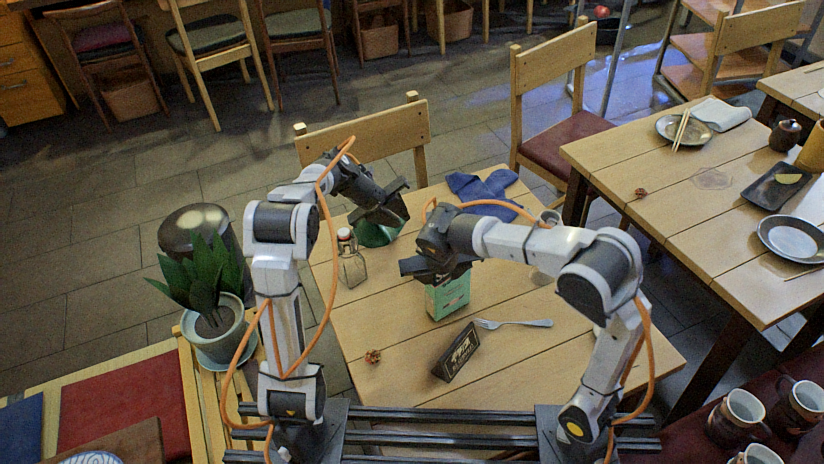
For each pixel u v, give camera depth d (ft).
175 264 3.875
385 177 8.366
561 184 6.108
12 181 8.768
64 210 8.152
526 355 3.355
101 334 6.412
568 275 1.924
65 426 5.383
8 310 6.746
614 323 1.993
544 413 2.981
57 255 7.439
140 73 10.212
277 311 2.371
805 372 4.078
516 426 3.023
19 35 8.693
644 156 4.773
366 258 4.023
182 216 6.004
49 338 6.399
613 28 11.674
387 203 3.442
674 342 5.972
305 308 6.567
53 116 9.922
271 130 9.491
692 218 4.172
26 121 9.567
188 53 8.553
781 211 4.183
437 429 3.032
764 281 3.686
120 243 7.558
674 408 4.788
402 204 3.521
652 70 10.441
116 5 8.499
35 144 9.553
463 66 10.886
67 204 8.255
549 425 2.929
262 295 2.307
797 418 3.528
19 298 6.887
